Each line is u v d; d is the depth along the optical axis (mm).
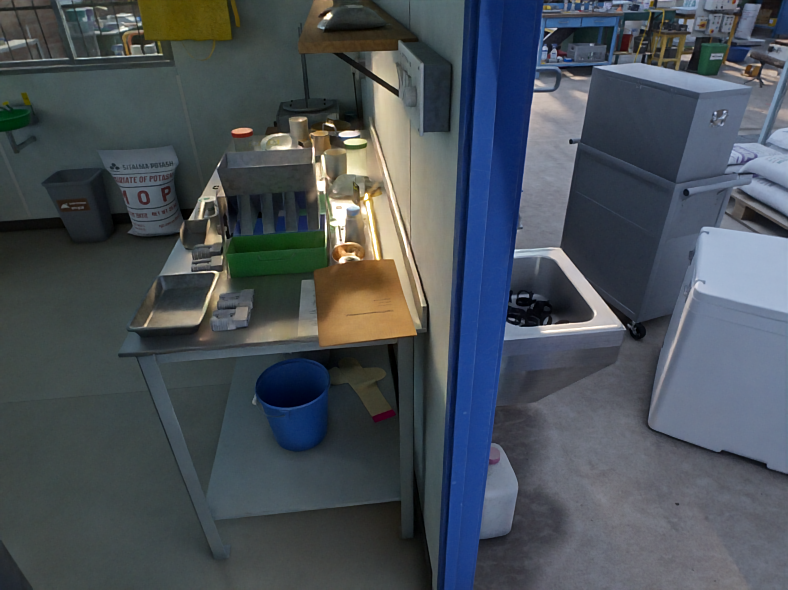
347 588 1477
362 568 1525
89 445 1938
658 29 7885
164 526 1651
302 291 1276
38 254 3259
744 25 10250
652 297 2331
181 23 2879
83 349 2431
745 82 7196
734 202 3733
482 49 615
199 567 1535
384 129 1857
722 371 1685
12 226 3541
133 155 3202
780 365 1581
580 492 1729
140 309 1167
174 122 3298
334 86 3289
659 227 2138
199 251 1415
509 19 611
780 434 1692
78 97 3154
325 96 3316
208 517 1442
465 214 744
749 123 5501
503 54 632
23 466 1859
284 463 1608
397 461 1606
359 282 1279
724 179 2096
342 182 1854
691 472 1785
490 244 776
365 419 1756
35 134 3241
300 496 1506
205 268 1343
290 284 1305
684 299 1805
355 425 1735
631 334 2433
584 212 2573
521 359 1169
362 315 1177
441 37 769
